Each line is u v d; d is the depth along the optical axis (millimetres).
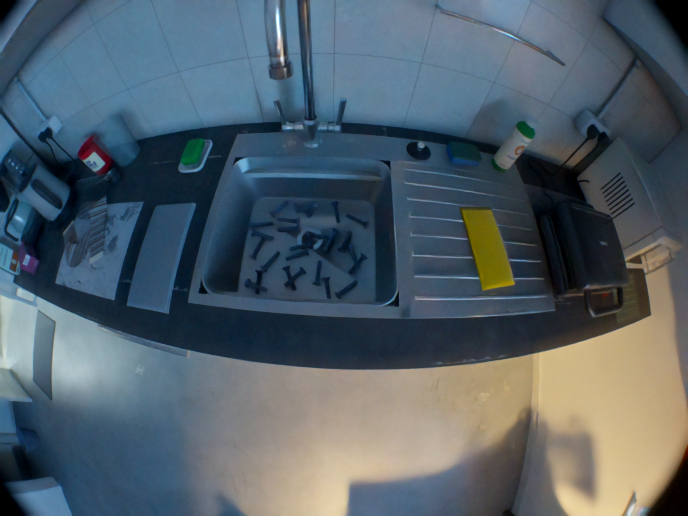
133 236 482
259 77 481
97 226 481
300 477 958
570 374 842
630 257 372
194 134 611
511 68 374
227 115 587
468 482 905
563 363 922
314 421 1095
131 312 413
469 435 1039
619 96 267
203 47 378
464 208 516
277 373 1189
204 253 467
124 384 1072
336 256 655
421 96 515
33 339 1031
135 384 1084
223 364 1190
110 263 452
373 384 1177
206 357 1198
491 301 440
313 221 693
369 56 428
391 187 537
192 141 547
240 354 399
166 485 825
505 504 777
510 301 440
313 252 658
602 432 457
